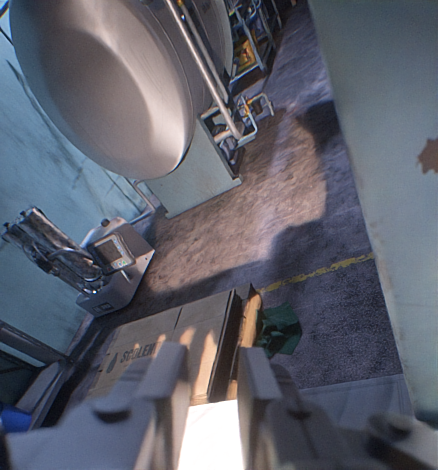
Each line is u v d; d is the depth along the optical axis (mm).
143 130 1926
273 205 2071
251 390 63
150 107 1830
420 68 71
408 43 68
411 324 148
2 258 2077
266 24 4096
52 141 2507
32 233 1807
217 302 1398
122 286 2191
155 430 51
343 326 1275
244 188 2423
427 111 78
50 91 1788
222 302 1379
